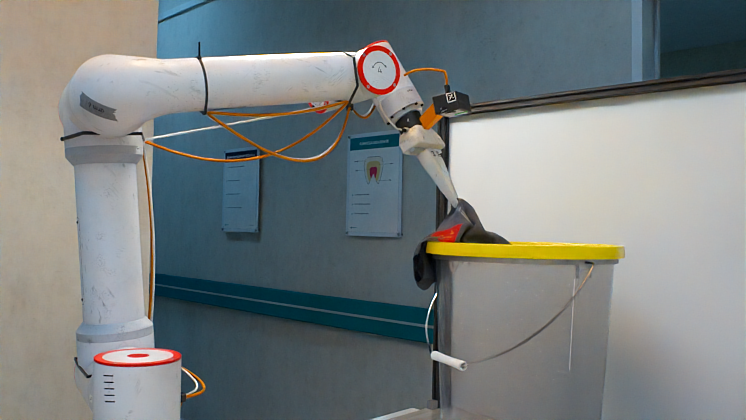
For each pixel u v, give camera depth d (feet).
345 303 9.724
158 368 2.818
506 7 8.081
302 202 10.644
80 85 2.890
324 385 10.148
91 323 3.197
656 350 3.858
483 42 8.304
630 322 3.973
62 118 3.302
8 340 4.596
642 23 6.889
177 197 13.374
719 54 19.478
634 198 3.982
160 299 13.733
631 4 6.982
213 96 3.041
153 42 5.408
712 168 3.674
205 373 12.466
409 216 9.067
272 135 11.249
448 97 3.734
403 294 9.097
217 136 12.425
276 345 10.995
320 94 3.355
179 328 13.169
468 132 4.851
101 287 3.180
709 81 3.636
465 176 4.858
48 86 4.799
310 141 10.556
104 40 5.105
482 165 4.757
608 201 4.096
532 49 7.813
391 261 9.270
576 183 4.249
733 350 3.564
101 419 2.784
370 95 3.495
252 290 11.318
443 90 8.725
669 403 3.793
